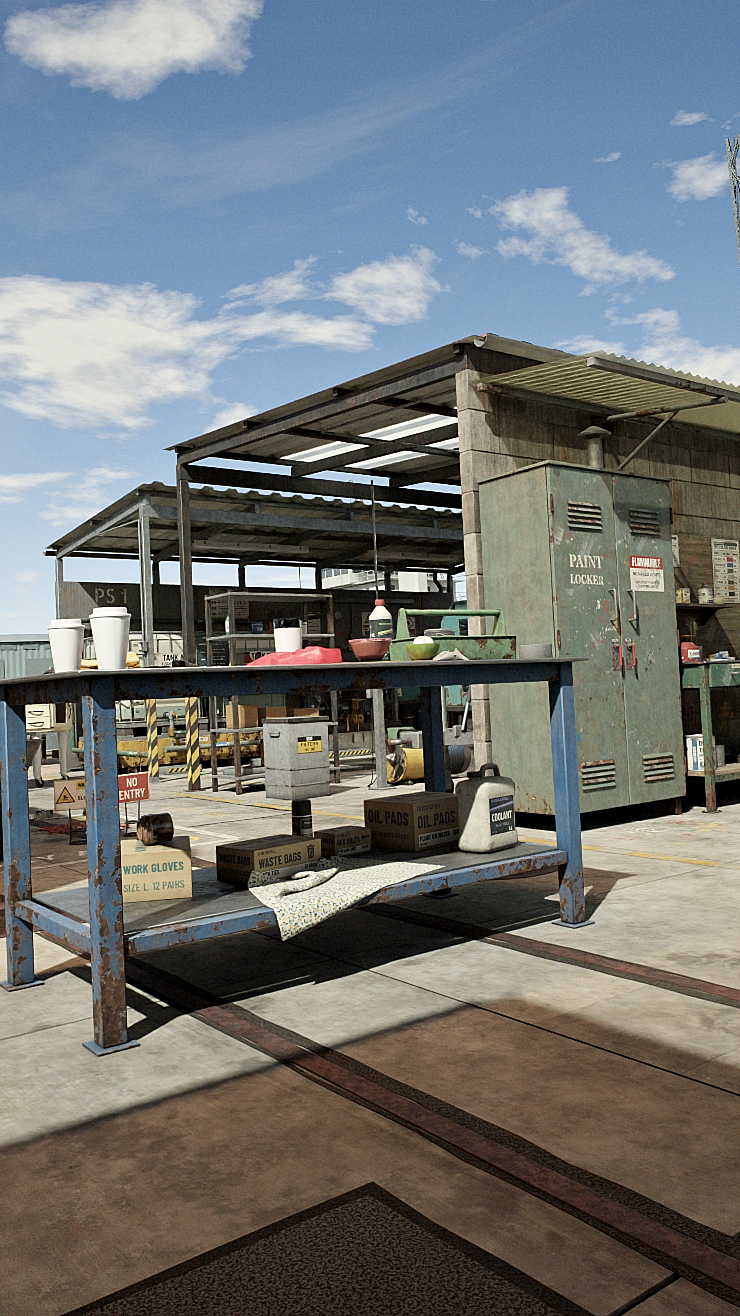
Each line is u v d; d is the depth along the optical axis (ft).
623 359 15.959
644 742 17.653
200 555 40.796
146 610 30.613
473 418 18.056
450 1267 4.374
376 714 25.527
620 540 17.567
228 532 37.135
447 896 12.050
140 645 30.489
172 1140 5.765
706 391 17.506
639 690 17.650
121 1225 4.856
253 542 39.864
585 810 16.623
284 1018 7.839
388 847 10.889
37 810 22.269
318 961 9.454
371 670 8.971
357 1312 4.087
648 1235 4.539
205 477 28.016
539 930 10.244
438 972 8.905
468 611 11.073
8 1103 6.412
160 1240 4.705
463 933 10.251
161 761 34.671
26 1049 7.403
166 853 8.726
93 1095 6.478
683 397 18.827
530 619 16.935
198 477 27.883
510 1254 4.457
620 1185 5.010
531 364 19.076
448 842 10.964
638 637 17.716
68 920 8.159
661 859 13.904
